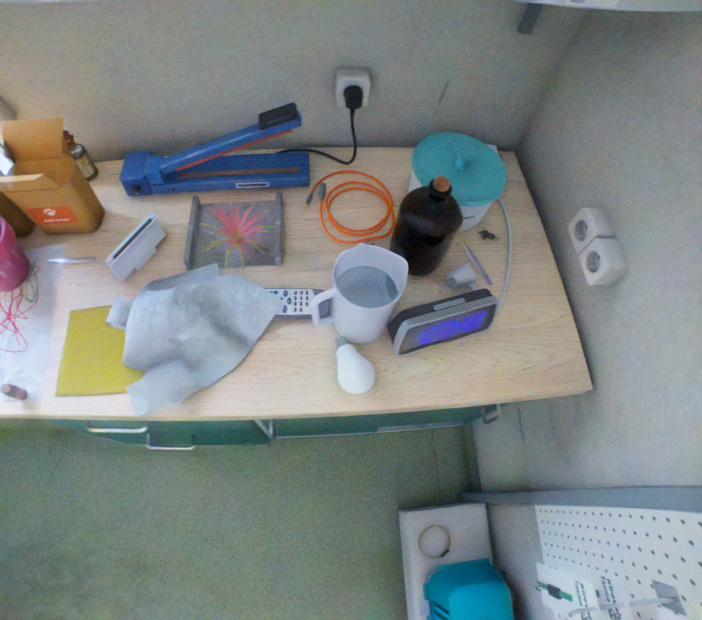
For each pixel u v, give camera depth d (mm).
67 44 643
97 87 731
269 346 698
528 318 740
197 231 793
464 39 700
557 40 697
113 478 1293
